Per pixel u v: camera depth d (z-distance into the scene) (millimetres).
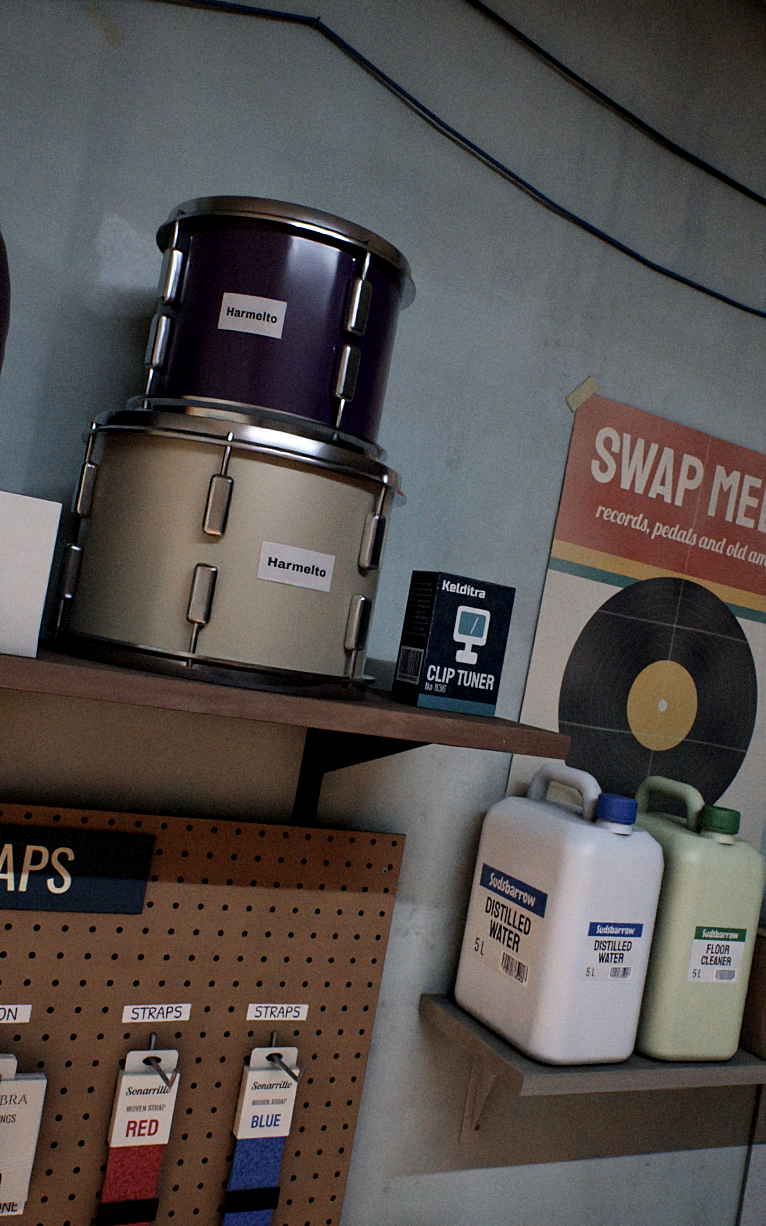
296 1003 1101
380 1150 1183
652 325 1290
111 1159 1005
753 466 1376
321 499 803
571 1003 1037
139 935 1021
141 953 1023
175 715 1047
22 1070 978
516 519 1217
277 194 1064
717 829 1130
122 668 763
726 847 1131
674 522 1322
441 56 1138
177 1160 1052
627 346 1275
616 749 1301
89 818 993
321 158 1083
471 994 1141
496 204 1180
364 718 809
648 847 1077
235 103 1039
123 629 785
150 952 1027
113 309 997
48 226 966
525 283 1204
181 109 1015
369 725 811
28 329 964
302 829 1093
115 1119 1003
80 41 970
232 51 1034
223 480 765
